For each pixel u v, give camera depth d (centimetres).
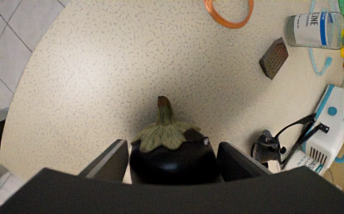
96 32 8.3
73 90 9.2
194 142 8.6
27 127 8.2
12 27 44.7
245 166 6.0
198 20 10.5
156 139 8.3
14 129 7.6
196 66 12.0
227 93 14.1
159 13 9.4
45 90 8.2
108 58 9.4
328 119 20.4
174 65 11.3
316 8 14.8
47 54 7.4
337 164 24.1
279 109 18.7
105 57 9.3
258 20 12.2
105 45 9.0
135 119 11.9
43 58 7.3
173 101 12.4
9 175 69.5
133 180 7.9
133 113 11.6
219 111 14.6
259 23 12.4
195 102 13.2
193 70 12.0
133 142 9.1
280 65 14.0
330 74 24.5
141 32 9.5
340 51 24.6
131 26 9.1
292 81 17.7
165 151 7.7
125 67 10.1
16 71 57.6
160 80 11.4
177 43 10.7
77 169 11.5
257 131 18.3
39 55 7.1
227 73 13.2
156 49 10.4
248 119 16.7
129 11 8.6
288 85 17.6
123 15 8.6
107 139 11.6
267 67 13.4
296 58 16.4
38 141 9.1
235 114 15.5
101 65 9.4
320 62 20.1
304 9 13.9
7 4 34.7
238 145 17.9
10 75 55.8
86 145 11.1
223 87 13.7
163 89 11.8
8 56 50.5
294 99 19.6
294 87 18.5
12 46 49.9
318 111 23.2
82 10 7.3
